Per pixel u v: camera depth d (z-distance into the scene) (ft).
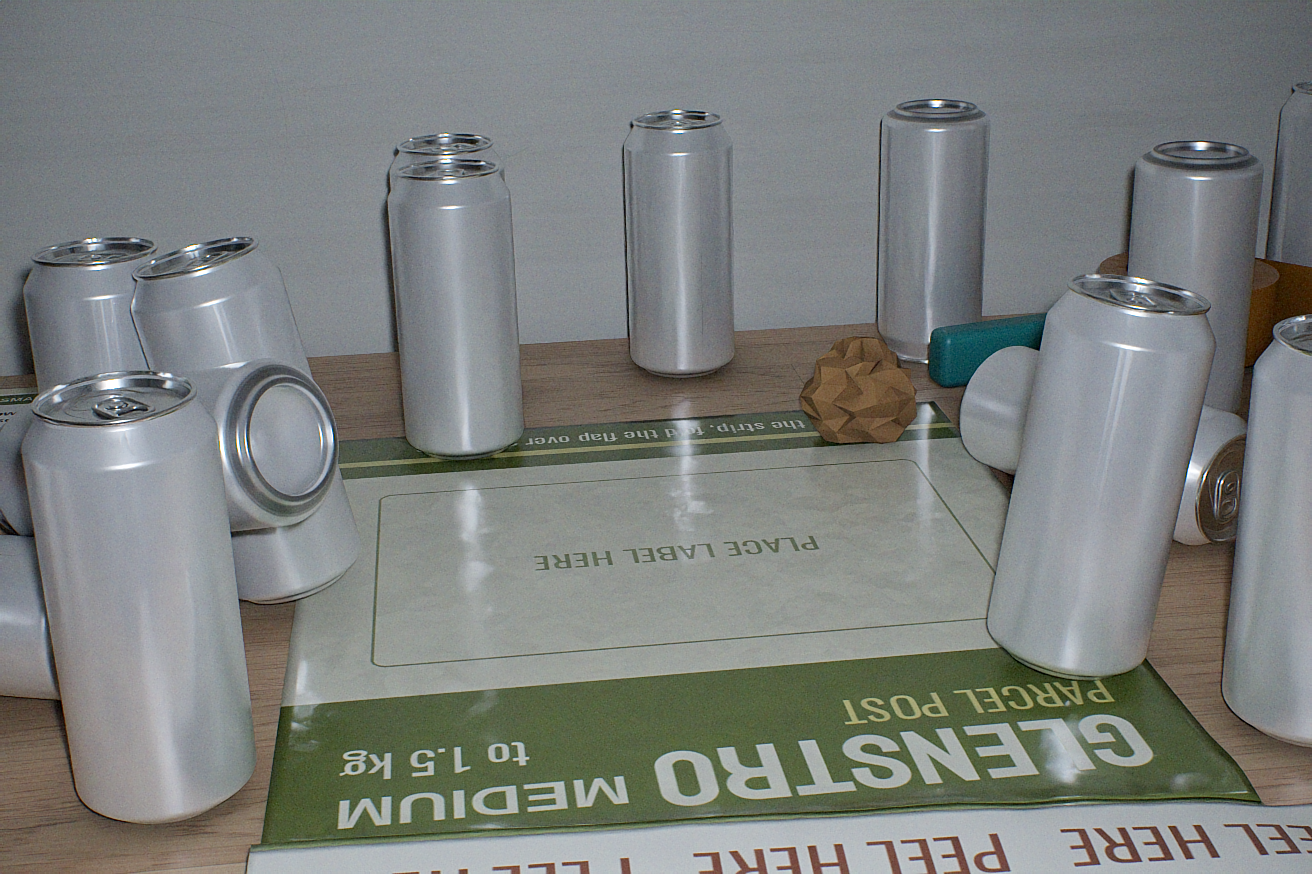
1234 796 2.096
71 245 2.681
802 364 3.671
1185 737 2.237
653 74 3.754
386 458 3.220
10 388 3.620
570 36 3.705
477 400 3.127
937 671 2.416
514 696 2.380
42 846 2.074
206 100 3.657
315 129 3.706
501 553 2.816
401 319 3.126
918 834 1.998
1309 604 2.117
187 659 2.026
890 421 3.197
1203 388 2.243
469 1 3.654
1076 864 1.961
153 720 2.030
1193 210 3.034
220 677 2.069
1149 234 3.099
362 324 3.865
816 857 1.964
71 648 2.014
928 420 3.337
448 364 3.099
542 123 3.761
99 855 2.054
